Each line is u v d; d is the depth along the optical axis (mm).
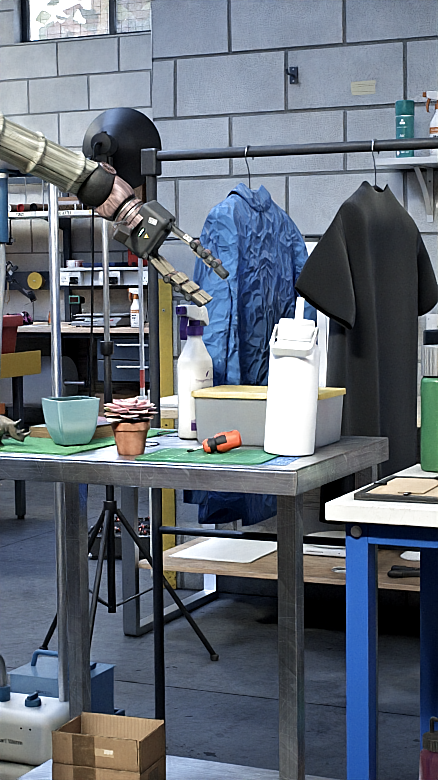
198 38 5506
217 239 3190
